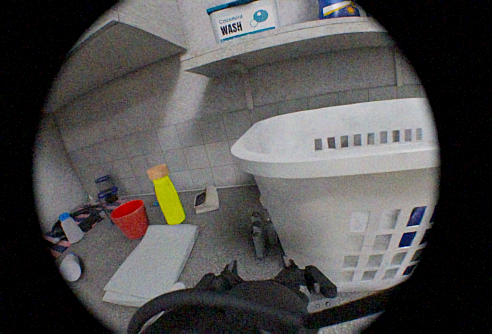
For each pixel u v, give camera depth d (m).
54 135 0.827
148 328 0.057
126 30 0.341
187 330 0.050
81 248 0.538
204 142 0.705
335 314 0.054
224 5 0.379
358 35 0.341
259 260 0.385
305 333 0.065
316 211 0.198
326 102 0.565
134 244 0.520
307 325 0.065
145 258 0.425
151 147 0.763
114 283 0.359
